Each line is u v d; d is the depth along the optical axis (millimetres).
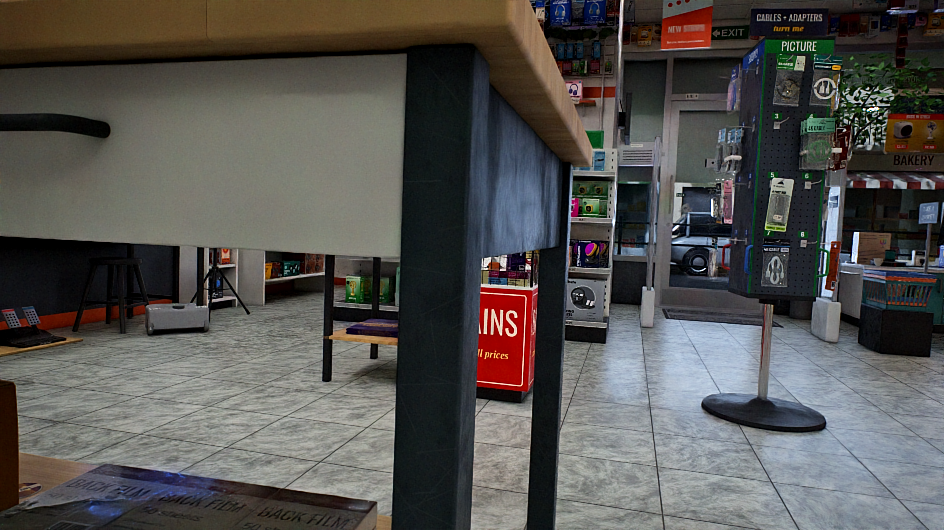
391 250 378
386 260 4329
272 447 1906
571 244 4147
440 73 360
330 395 2507
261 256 5008
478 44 358
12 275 3430
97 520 646
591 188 4095
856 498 1702
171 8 374
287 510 686
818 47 2282
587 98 6181
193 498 706
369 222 381
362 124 379
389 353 3376
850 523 1548
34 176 450
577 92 6061
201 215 413
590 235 4233
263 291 5020
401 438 378
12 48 411
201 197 413
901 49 5146
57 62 442
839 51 5625
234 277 4902
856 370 3433
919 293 3936
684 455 1983
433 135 363
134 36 383
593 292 3969
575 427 2223
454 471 371
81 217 440
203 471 1704
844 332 4889
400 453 379
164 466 1727
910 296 3950
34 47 406
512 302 2462
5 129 410
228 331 3838
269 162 398
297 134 392
